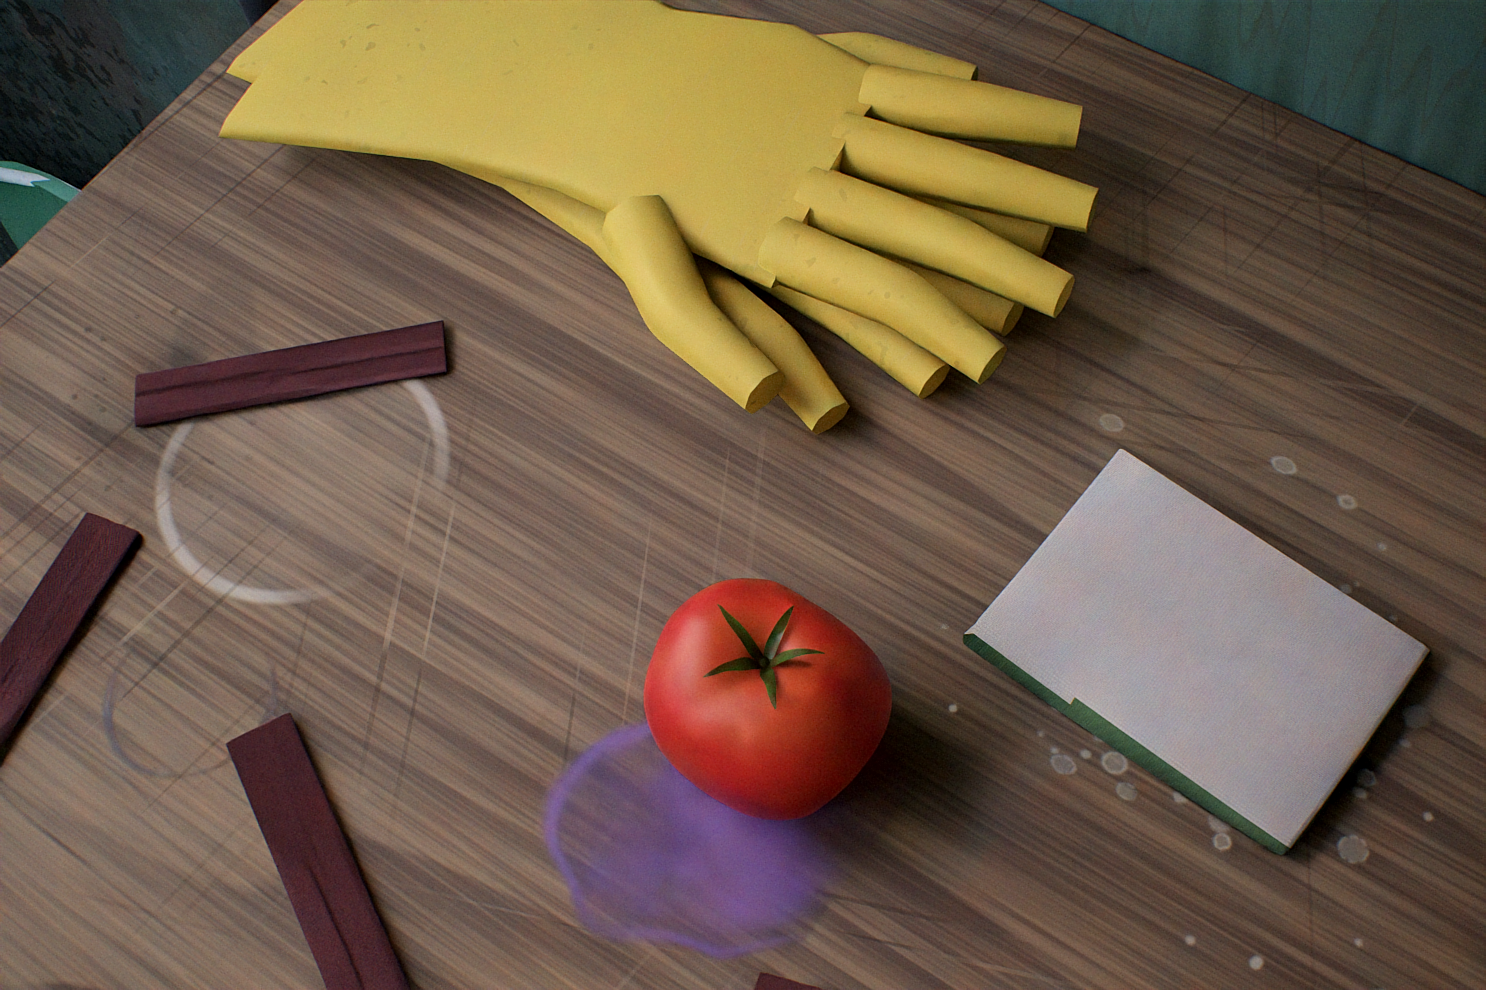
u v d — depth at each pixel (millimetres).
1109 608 563
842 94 644
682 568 593
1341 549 577
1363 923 520
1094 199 614
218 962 542
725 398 622
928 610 579
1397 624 563
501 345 640
